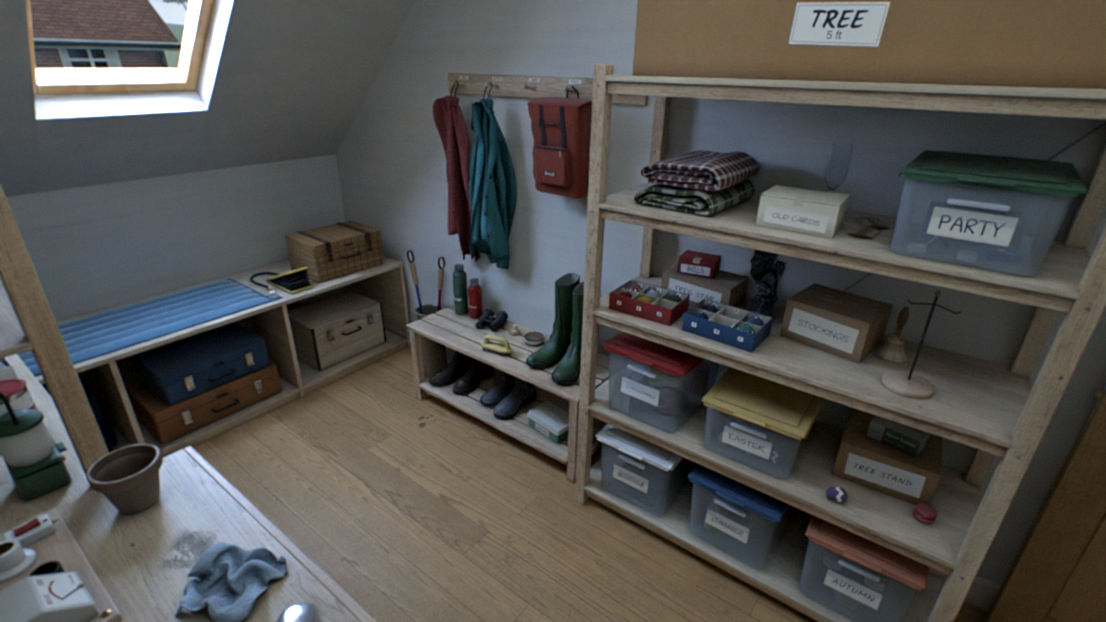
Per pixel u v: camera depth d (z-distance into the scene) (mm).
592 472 2314
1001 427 1317
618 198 1816
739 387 1822
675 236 2135
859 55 1280
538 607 1848
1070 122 1365
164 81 2341
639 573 1976
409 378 3162
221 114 2532
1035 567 1583
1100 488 1431
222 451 2556
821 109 1689
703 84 1430
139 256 2698
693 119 1944
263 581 891
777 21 1359
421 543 2086
